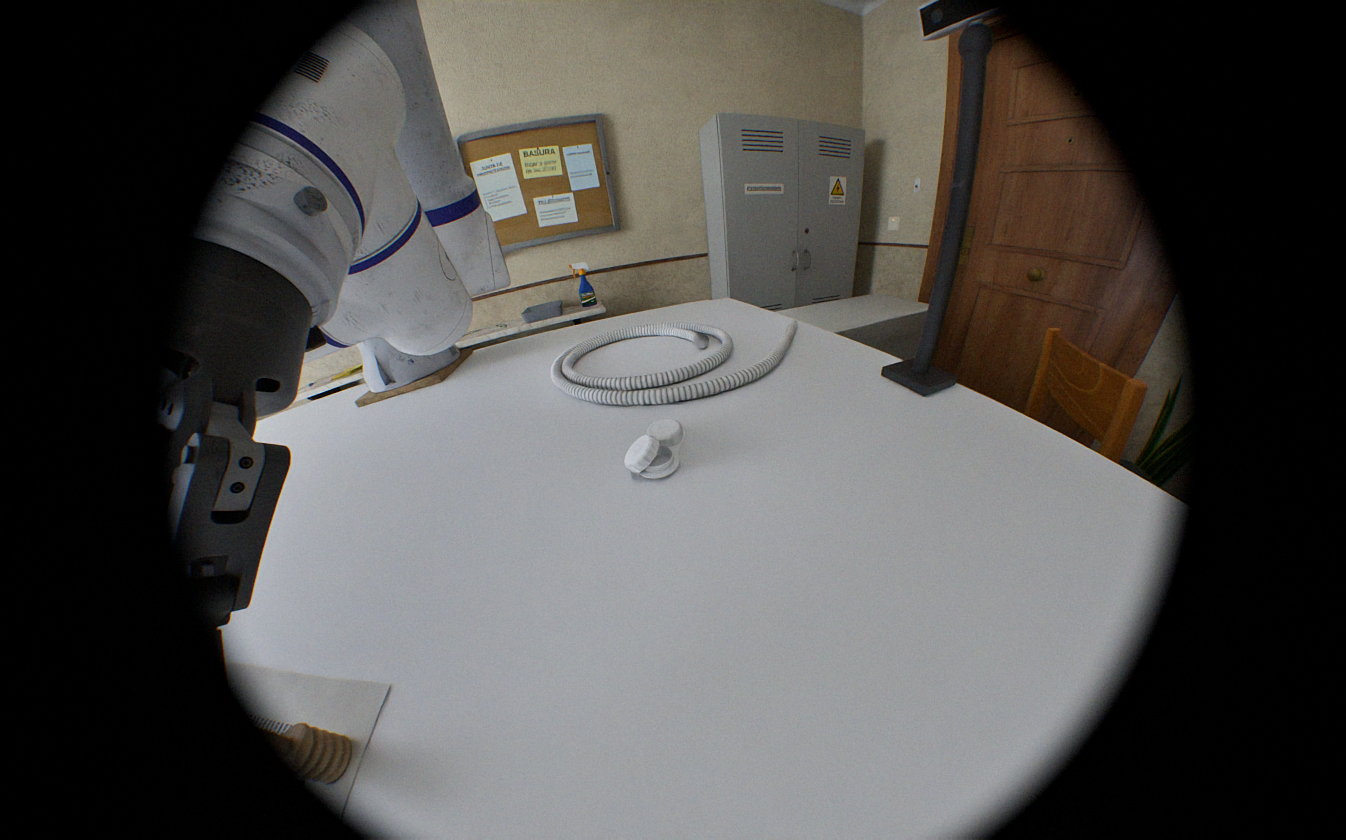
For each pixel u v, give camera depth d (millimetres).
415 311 211
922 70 1013
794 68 1217
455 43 803
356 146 101
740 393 313
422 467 264
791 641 115
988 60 802
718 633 123
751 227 1393
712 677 108
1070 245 845
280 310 79
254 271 68
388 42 199
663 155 1312
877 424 237
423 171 330
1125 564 94
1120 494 126
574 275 1364
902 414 244
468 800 71
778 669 106
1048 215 885
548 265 1417
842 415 255
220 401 57
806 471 203
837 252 1604
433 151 322
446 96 903
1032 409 665
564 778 80
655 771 81
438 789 72
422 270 193
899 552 140
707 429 263
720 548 161
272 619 124
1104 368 380
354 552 175
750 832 63
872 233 1728
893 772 69
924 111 1112
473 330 1443
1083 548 110
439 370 515
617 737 91
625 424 287
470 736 90
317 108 78
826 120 1406
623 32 969
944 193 1204
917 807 58
